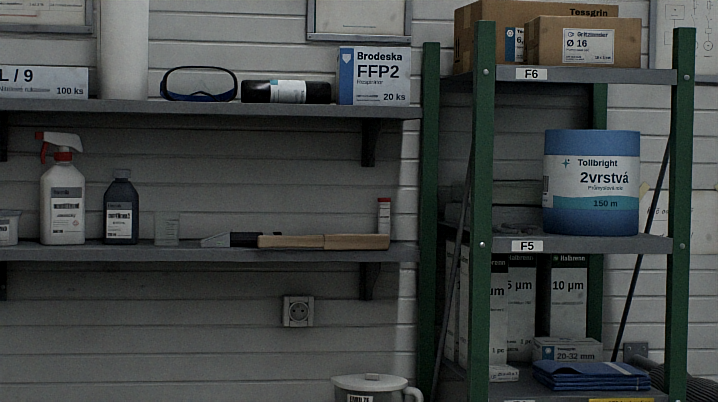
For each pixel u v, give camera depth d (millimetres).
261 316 2753
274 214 2750
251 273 2745
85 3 2660
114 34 2544
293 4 2735
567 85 2822
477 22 2279
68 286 2687
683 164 2347
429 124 2749
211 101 2686
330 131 2761
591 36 2367
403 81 2602
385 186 2785
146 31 2582
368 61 2596
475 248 2293
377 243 2564
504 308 2581
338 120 2761
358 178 2773
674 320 2357
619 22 2369
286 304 2717
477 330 2299
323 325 2777
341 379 2689
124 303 2706
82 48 2671
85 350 2698
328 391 2782
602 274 2823
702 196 2894
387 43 2770
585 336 2725
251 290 2747
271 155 2742
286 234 2753
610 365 2485
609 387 2391
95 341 2700
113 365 2708
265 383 2761
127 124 2692
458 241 2476
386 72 2599
